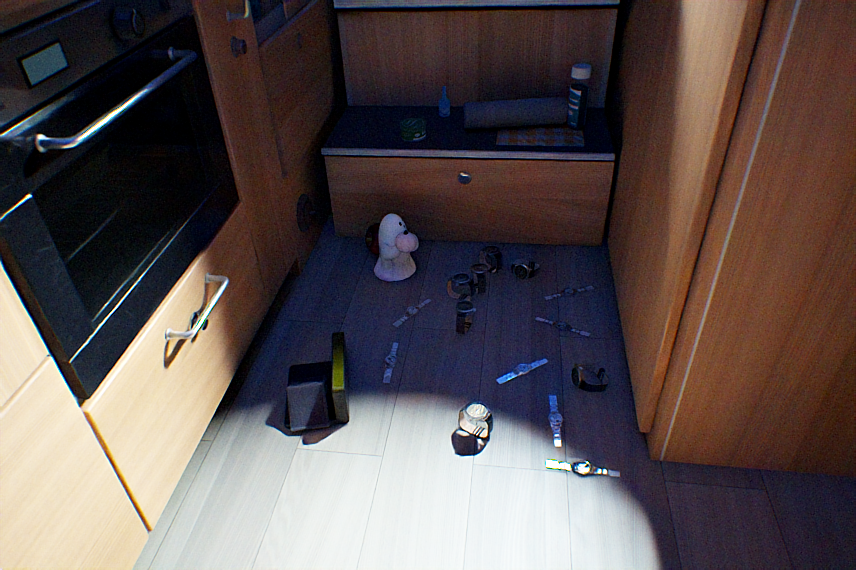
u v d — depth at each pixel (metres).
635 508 0.976
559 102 1.488
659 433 1.005
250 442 1.116
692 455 1.025
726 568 0.893
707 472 1.022
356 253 1.584
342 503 1.008
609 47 1.530
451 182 1.504
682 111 0.877
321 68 1.548
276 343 1.325
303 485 1.039
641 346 1.062
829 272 0.787
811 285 0.802
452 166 1.478
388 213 1.582
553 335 1.304
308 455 1.087
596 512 0.974
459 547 0.938
